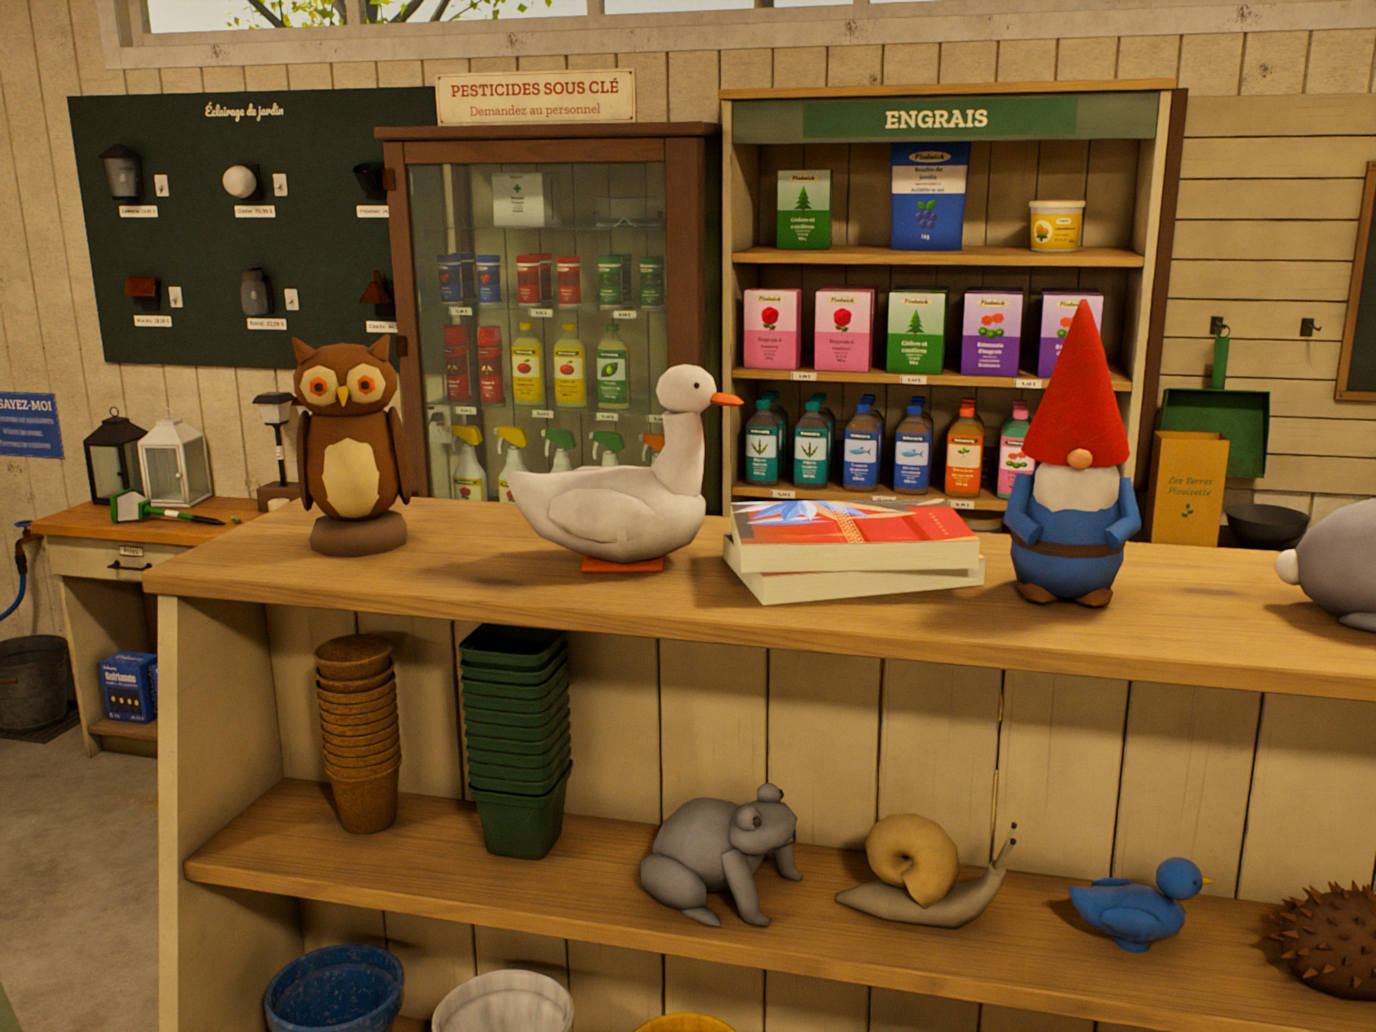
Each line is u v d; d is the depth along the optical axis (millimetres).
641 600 1100
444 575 1172
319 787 1376
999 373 2833
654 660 1241
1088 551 1048
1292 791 1112
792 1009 1315
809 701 1210
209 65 3473
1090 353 1039
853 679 1191
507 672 1157
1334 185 2834
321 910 1444
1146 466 3109
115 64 3548
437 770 1346
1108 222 2984
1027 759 1169
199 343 3722
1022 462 2877
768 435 3017
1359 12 2738
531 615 1093
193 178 3573
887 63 3025
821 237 2977
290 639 1348
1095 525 1045
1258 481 3056
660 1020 1291
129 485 3726
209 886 1279
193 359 3743
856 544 1086
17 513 4103
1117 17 2863
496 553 1238
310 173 3476
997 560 1201
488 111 2877
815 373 2921
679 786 1274
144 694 3817
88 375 3878
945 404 3206
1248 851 1138
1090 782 1159
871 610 1070
